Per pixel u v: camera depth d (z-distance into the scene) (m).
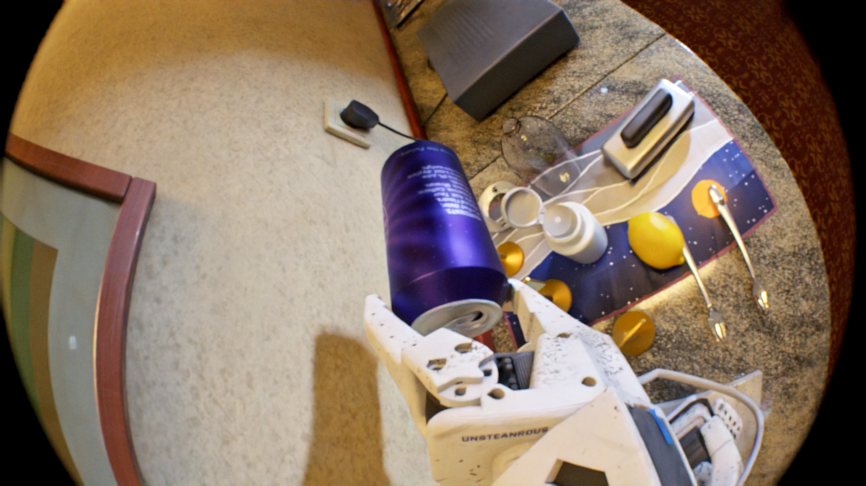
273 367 0.202
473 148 0.512
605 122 0.343
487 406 0.061
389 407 0.254
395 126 0.570
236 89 0.311
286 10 0.519
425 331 0.135
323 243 0.304
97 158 0.143
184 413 0.132
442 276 0.121
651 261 0.245
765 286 0.162
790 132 0.437
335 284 0.289
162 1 0.247
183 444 0.118
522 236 0.407
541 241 0.384
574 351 0.074
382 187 0.187
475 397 0.067
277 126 0.337
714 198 0.223
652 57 0.293
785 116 0.448
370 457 0.211
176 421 0.124
